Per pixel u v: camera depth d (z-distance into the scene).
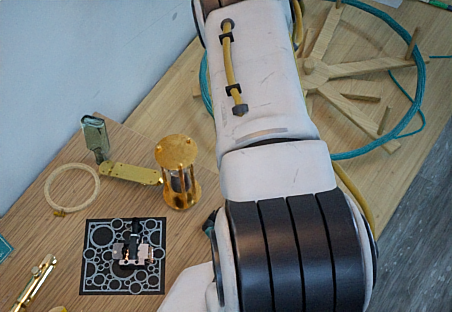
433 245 1.917
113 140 1.171
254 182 0.422
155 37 1.315
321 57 1.290
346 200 0.401
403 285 1.869
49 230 1.095
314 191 0.414
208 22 0.531
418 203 1.994
